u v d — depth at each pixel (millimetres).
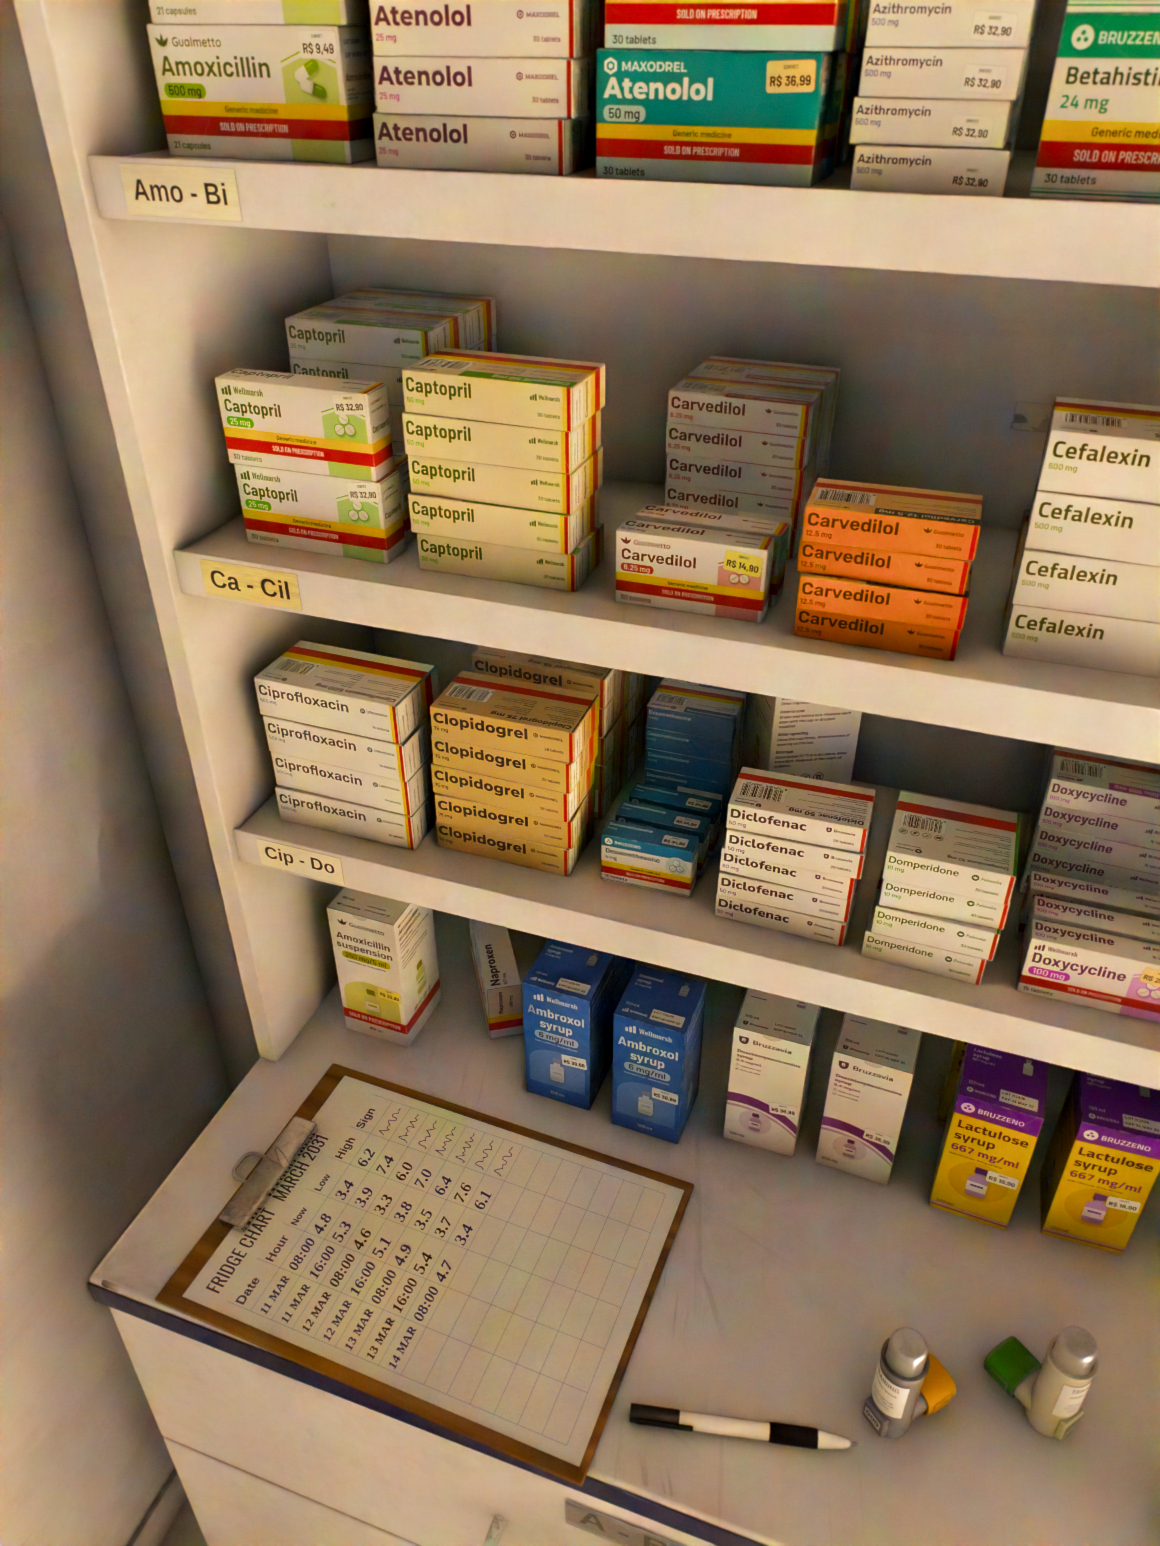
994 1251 821
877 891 750
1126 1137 759
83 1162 1220
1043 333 687
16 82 839
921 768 871
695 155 519
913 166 487
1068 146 471
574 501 644
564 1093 925
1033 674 589
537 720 742
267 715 805
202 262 693
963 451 738
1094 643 587
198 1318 777
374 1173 872
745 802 709
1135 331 670
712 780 830
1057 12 605
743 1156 889
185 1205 853
